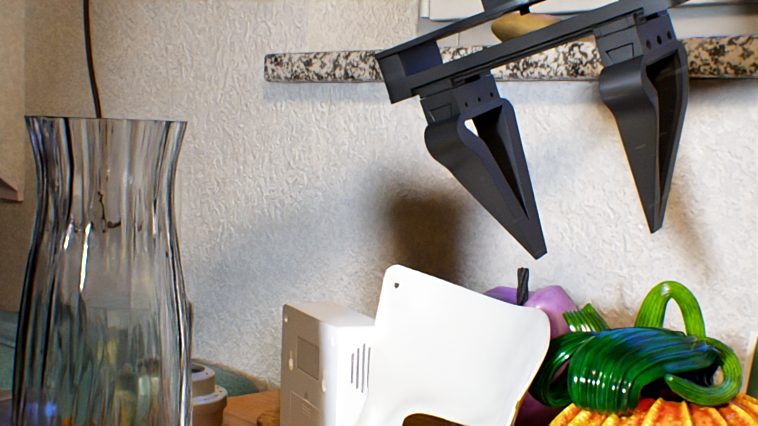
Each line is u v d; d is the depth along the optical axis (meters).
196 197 1.232
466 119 0.545
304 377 0.693
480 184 0.551
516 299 0.682
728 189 0.771
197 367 0.801
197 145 1.227
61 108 1.444
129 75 1.323
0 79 1.493
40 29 1.478
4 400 0.607
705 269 0.786
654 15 0.508
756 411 0.528
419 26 1.173
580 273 0.863
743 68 0.724
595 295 0.854
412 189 0.991
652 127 0.497
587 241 0.857
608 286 0.845
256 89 1.148
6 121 1.503
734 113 0.766
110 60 1.353
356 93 1.039
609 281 0.844
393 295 0.653
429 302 0.648
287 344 0.723
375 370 0.638
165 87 1.269
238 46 1.167
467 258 0.947
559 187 0.875
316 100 1.081
